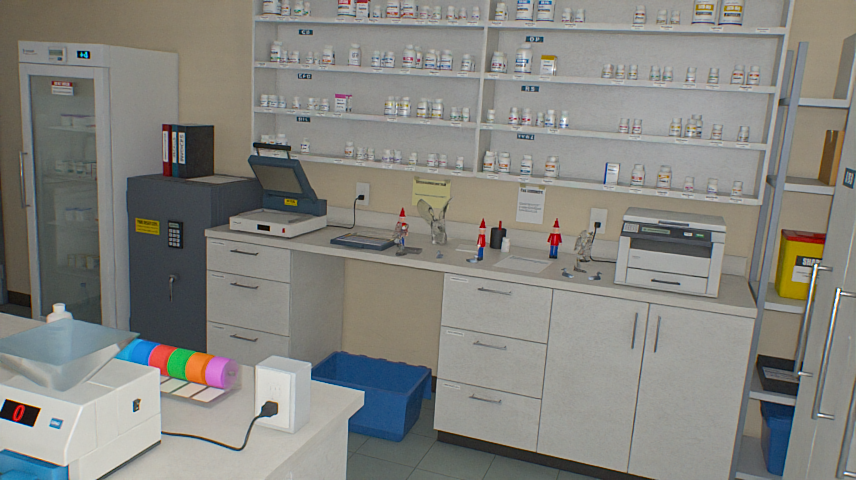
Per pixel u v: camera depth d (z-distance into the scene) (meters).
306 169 4.022
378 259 3.257
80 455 1.211
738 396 2.811
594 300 2.948
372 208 3.918
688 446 2.915
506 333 3.110
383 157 3.625
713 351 2.815
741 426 3.019
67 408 1.206
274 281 3.493
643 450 2.984
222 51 4.083
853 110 1.971
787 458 2.215
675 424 2.918
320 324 3.838
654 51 3.270
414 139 3.759
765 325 3.307
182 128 3.852
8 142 4.794
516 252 3.494
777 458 3.028
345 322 4.105
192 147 3.917
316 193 4.026
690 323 2.828
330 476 1.658
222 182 3.811
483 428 3.229
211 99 4.166
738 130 3.203
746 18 3.115
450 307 3.183
